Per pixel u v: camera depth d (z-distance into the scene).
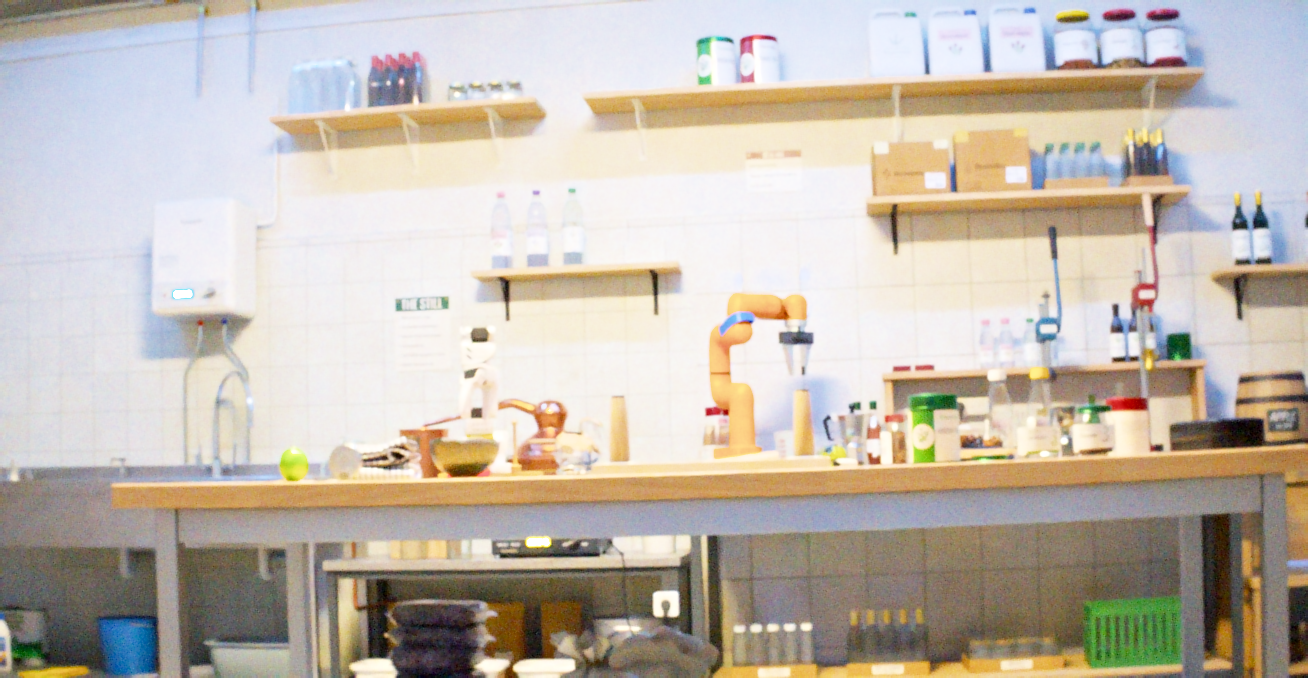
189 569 5.916
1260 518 2.450
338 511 2.627
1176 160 5.575
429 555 5.310
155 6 6.137
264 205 6.000
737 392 5.111
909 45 5.538
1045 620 5.502
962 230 5.656
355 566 5.176
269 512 2.643
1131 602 5.210
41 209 6.128
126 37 6.127
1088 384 5.513
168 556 2.655
